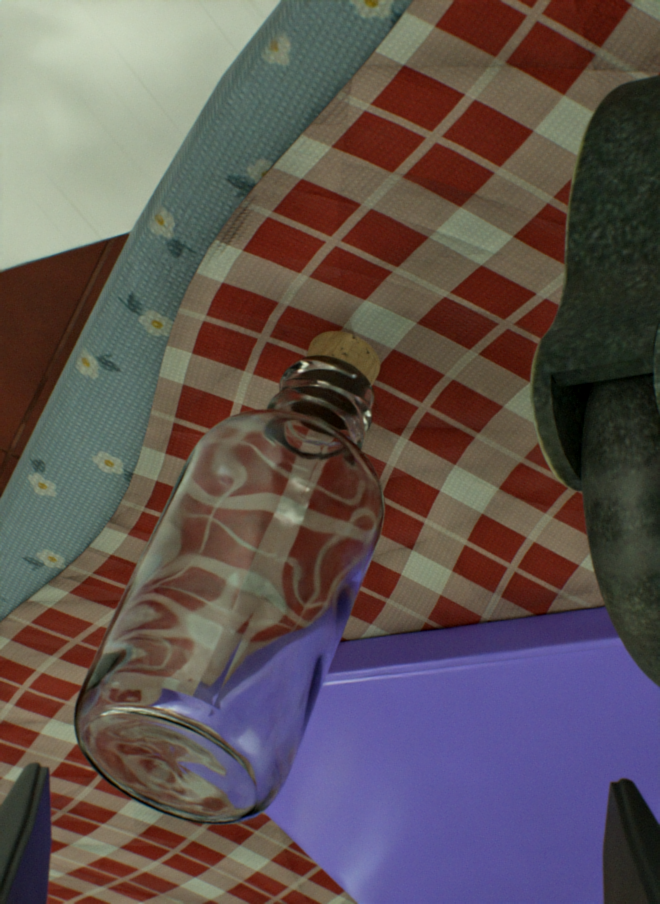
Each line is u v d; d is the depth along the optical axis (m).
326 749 0.514
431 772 0.507
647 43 0.324
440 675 0.471
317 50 0.349
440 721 0.486
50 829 0.255
